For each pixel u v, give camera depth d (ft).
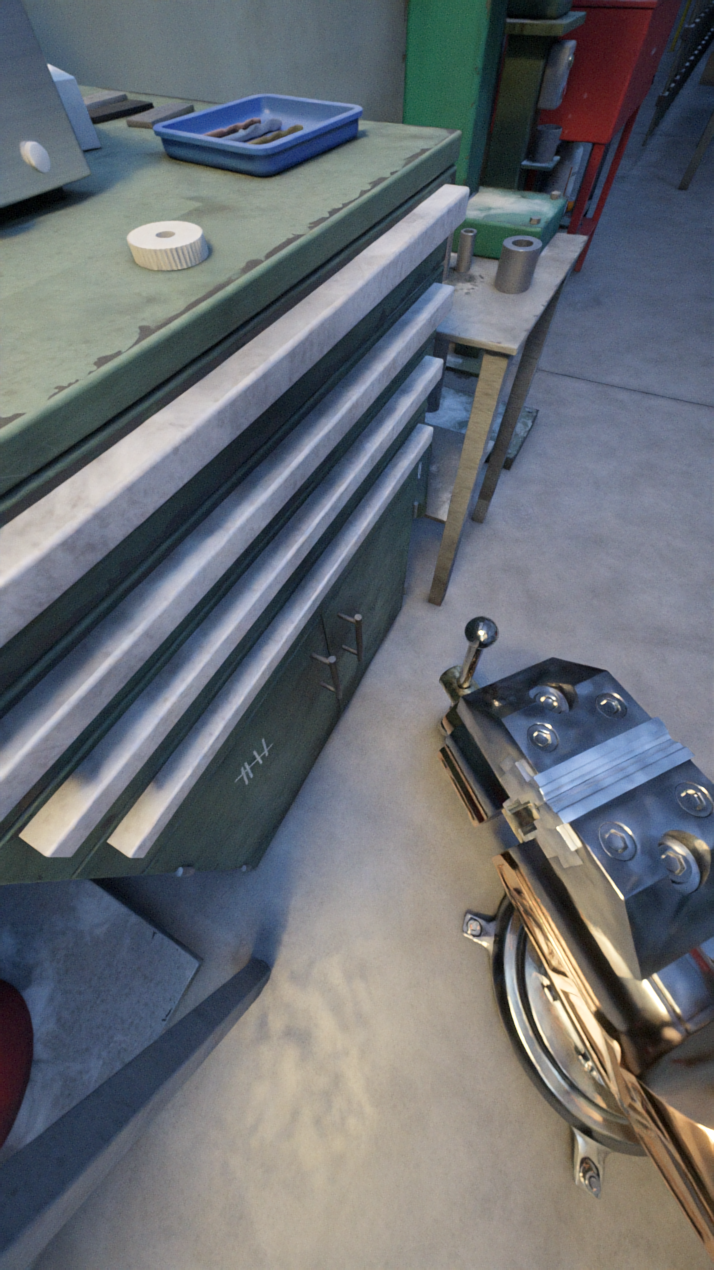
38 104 0.918
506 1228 2.170
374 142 1.314
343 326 1.038
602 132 5.034
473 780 2.389
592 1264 2.113
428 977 2.648
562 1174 2.257
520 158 4.652
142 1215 2.202
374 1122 2.350
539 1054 2.326
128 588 0.859
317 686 2.376
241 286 0.824
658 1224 2.174
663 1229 2.166
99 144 1.282
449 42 2.083
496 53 2.174
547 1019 2.335
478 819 2.469
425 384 1.749
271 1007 2.587
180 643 1.085
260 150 1.089
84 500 0.642
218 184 1.120
